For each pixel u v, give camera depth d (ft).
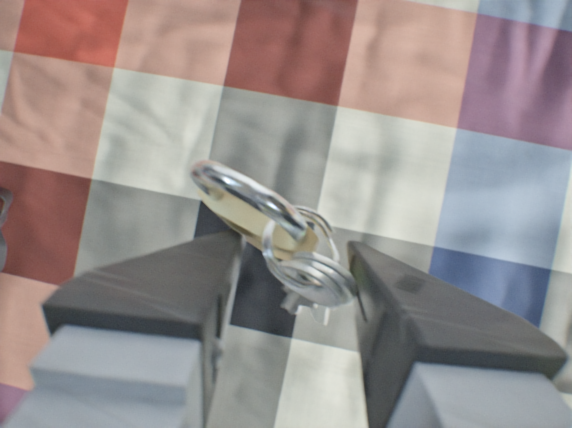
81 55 0.623
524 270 0.578
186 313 0.167
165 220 0.612
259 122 0.604
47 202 0.625
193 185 0.610
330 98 0.597
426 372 0.165
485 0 0.583
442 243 0.586
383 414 0.203
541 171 0.577
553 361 0.168
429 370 0.166
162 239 0.612
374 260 0.295
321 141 0.598
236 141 0.606
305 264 0.267
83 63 0.622
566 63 0.575
